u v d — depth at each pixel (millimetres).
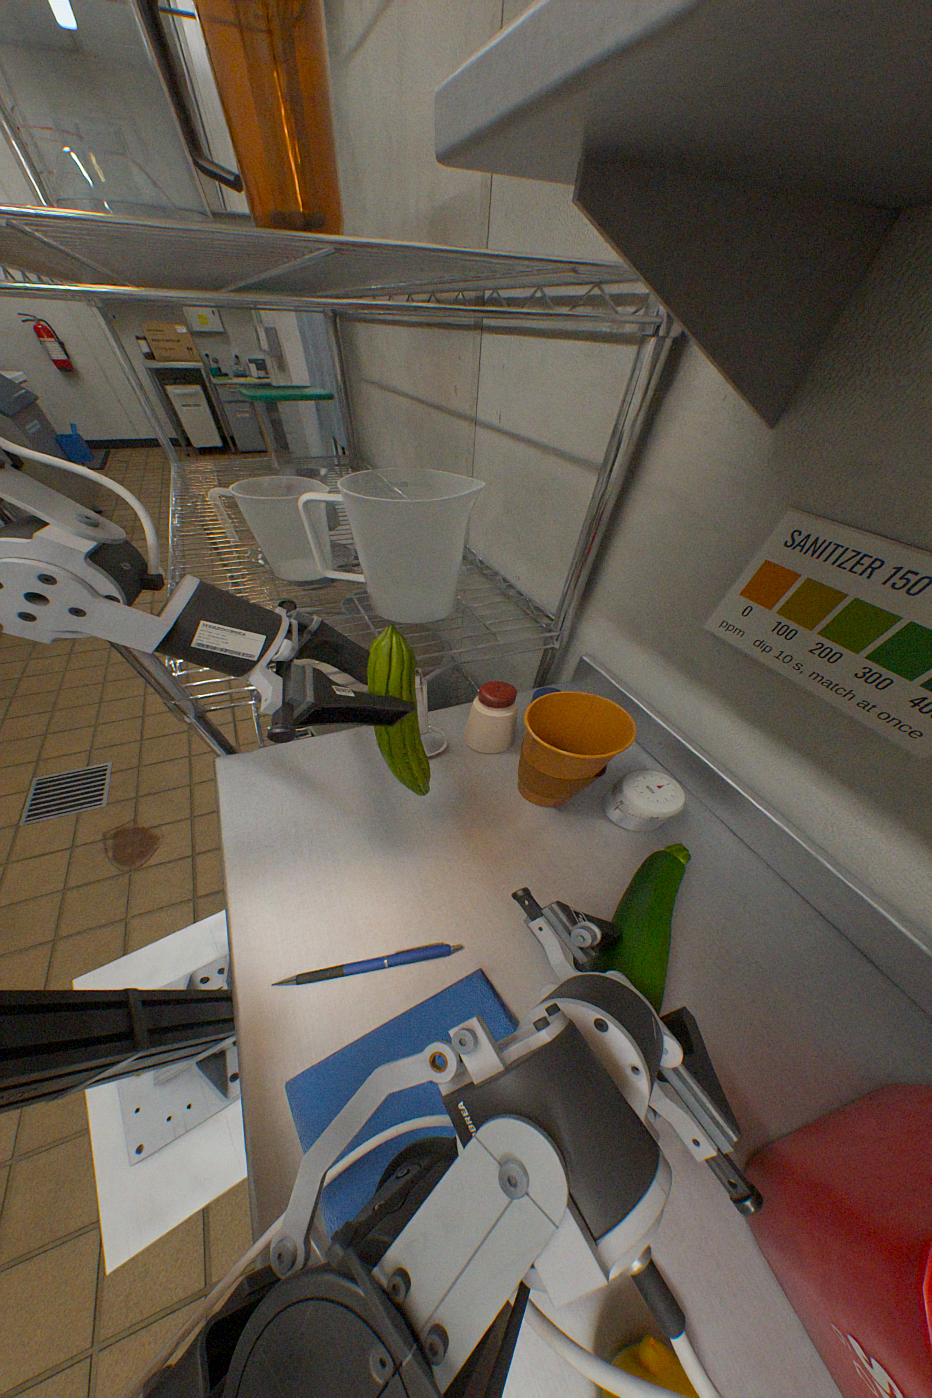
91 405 4292
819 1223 192
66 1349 635
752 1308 222
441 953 334
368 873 388
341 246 225
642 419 360
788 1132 271
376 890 377
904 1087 273
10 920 1071
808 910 376
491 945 347
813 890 371
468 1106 137
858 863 343
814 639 310
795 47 94
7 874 1157
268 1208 241
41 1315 655
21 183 3190
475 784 467
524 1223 114
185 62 1498
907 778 292
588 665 557
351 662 323
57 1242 708
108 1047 323
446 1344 106
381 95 558
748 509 325
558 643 588
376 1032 294
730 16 86
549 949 254
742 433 310
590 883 388
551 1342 126
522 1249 111
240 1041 296
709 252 197
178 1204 473
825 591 293
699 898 381
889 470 247
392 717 309
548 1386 204
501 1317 137
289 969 329
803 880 377
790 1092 285
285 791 452
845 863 353
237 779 461
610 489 409
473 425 632
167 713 1636
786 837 377
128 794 1359
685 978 334
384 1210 129
